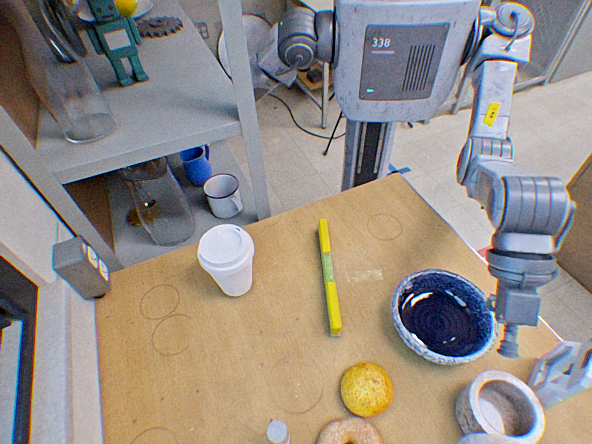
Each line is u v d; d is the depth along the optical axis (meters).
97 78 0.748
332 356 0.554
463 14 0.695
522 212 0.372
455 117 2.541
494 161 0.568
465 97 2.485
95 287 0.587
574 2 2.304
